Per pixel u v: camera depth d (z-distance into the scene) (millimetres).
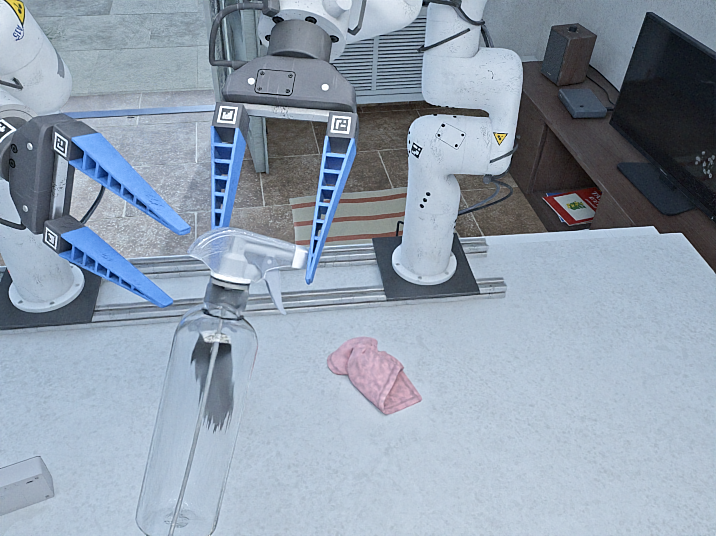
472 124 1013
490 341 1134
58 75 642
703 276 1288
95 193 2865
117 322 1122
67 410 994
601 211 2273
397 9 588
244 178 2997
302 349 1105
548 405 1034
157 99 3554
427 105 3613
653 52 2156
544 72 2866
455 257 1249
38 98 637
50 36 4152
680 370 1099
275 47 511
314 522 872
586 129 2526
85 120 3351
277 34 515
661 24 2103
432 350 1114
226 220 496
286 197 2893
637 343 1143
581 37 2674
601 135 2494
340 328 1145
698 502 914
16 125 540
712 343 1150
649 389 1066
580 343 1138
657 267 1304
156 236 2652
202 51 4059
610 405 1038
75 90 3600
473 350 1117
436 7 941
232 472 924
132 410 998
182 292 1200
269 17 515
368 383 1013
